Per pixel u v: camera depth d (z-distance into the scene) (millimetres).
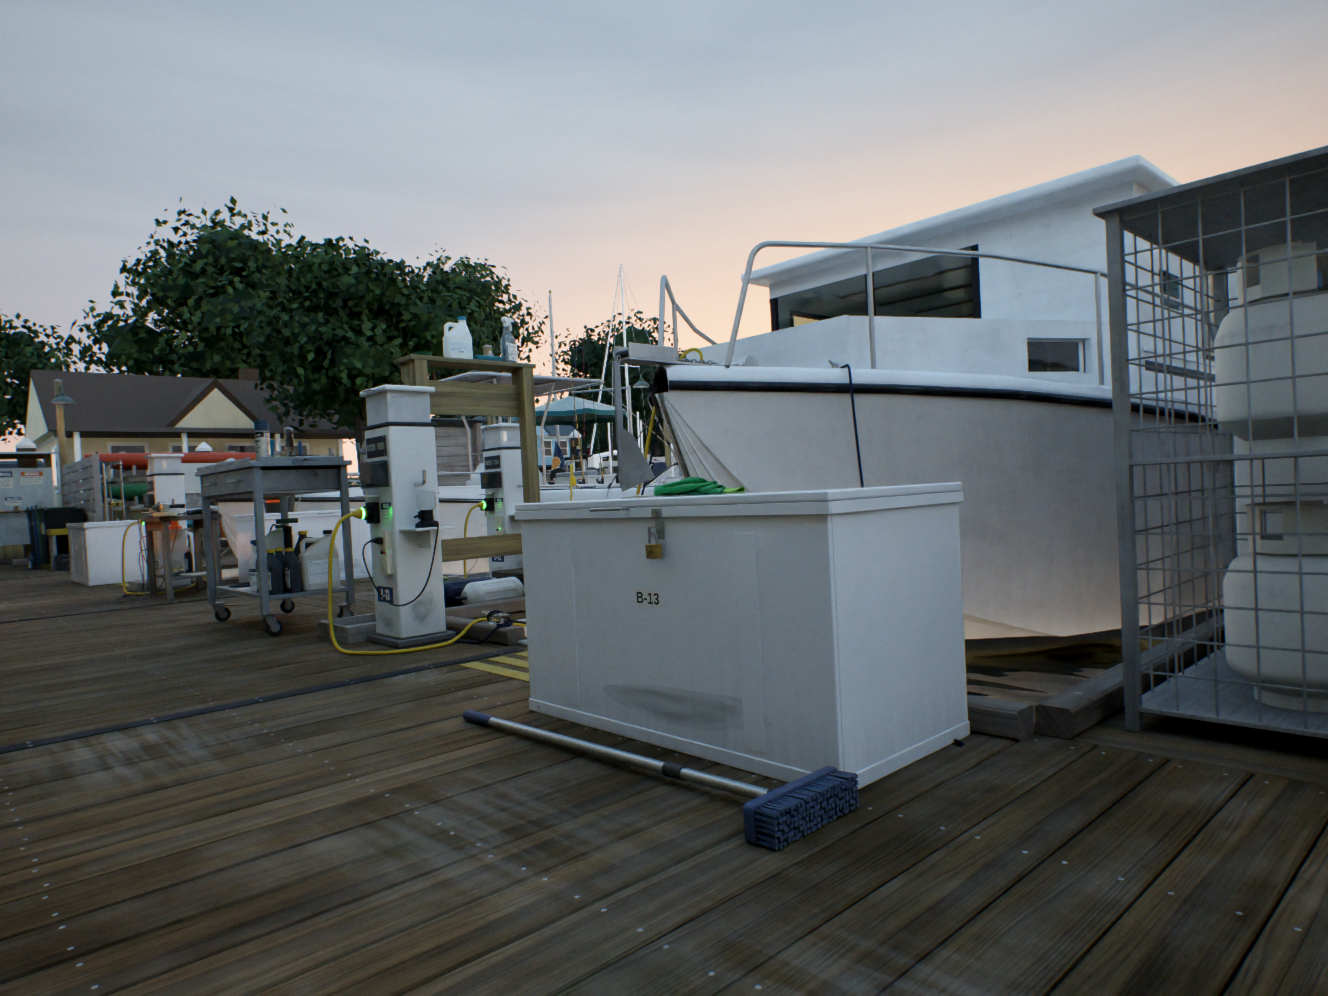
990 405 3405
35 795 1883
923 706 1834
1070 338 3825
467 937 1173
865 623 1688
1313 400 1750
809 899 1231
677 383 3294
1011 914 1159
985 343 3662
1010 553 3651
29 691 3052
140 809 1758
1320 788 1547
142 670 3362
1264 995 956
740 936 1139
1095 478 3655
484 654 3305
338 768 1962
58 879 1431
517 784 1790
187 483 9590
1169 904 1165
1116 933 1099
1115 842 1365
